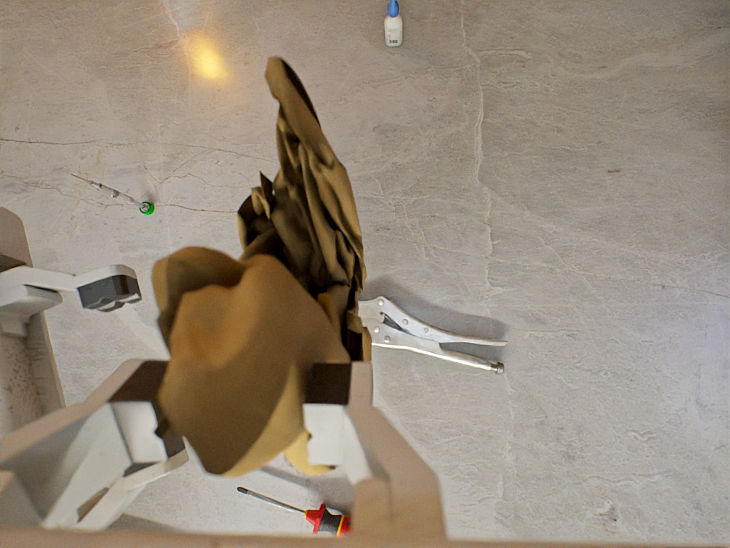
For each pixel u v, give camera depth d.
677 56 0.530
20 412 0.149
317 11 0.598
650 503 0.455
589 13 0.552
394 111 0.560
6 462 0.064
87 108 0.614
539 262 0.508
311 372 0.095
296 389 0.080
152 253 0.566
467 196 0.531
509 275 0.510
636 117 0.524
